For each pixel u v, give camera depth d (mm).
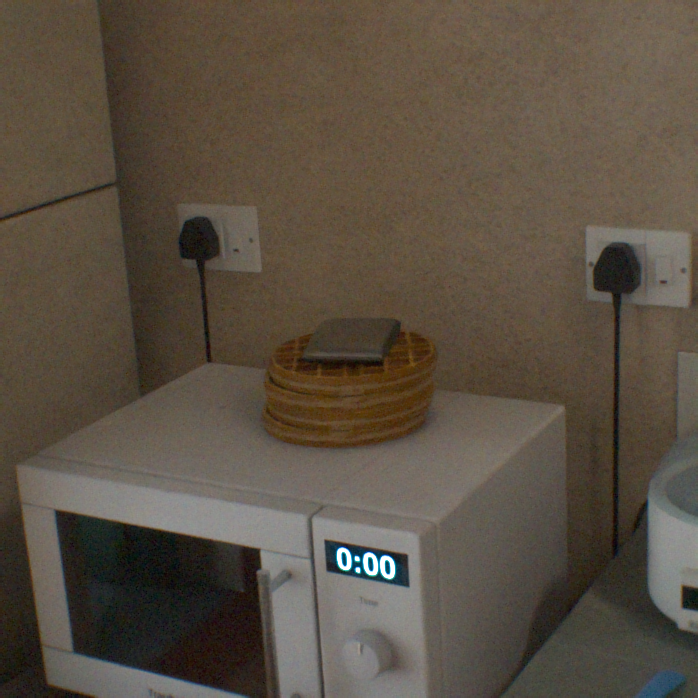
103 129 1715
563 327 1599
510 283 1615
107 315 1755
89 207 1706
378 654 1263
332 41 1636
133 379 1813
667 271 1504
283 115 1697
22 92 1586
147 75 1776
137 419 1548
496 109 1562
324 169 1691
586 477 1640
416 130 1617
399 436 1446
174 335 1876
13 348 1613
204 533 1348
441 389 1700
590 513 1651
